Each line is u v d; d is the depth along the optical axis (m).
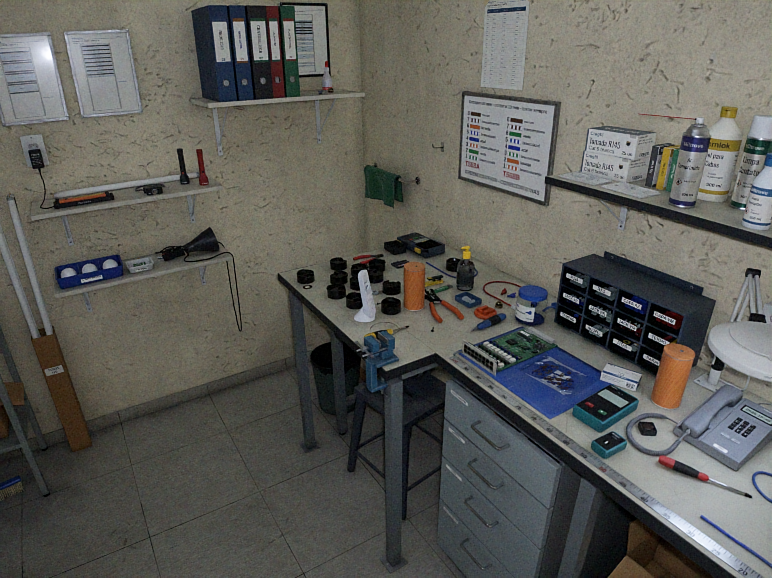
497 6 1.709
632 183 1.336
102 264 2.168
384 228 2.720
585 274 1.492
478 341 1.543
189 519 2.007
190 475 2.220
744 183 1.101
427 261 2.109
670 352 1.200
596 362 1.433
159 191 2.047
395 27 2.219
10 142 1.883
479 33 1.812
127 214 2.210
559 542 1.341
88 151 2.040
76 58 1.895
